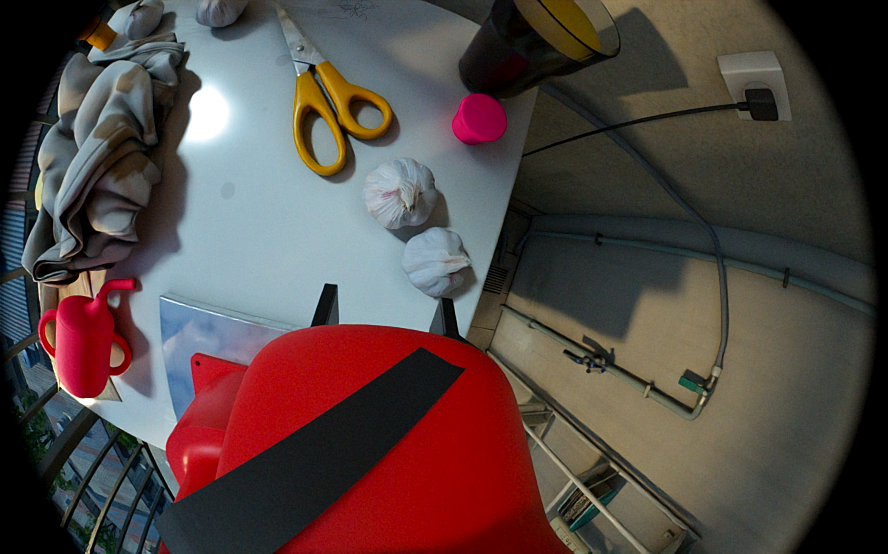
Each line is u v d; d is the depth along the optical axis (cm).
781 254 22.1
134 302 12.5
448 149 18.8
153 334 13.8
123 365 11.8
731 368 32.7
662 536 29.5
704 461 30.9
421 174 15.1
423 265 16.9
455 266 16.4
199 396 12.5
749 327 30.0
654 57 14.6
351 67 14.5
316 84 13.4
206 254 14.7
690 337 45.7
